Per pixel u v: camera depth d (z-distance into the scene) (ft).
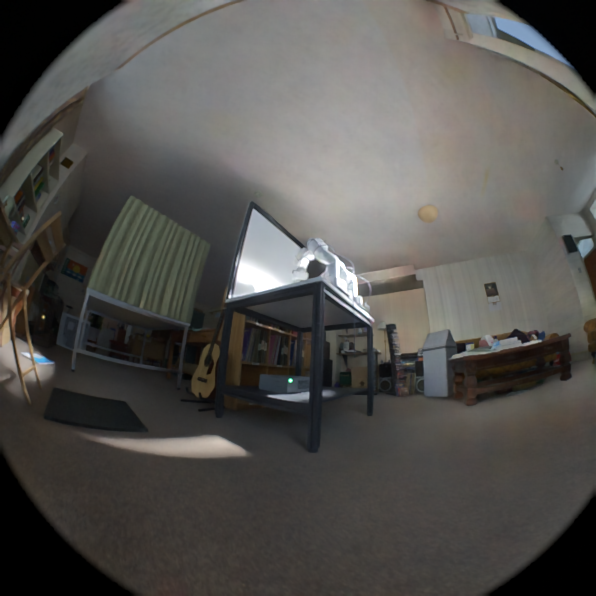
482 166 5.239
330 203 8.634
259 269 5.888
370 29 1.953
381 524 0.812
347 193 7.999
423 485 1.243
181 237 6.803
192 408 3.945
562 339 2.866
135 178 6.242
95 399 1.995
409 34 1.801
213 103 4.118
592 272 4.335
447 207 7.833
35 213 2.178
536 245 7.750
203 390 4.394
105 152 4.356
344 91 3.979
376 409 5.570
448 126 4.284
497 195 6.247
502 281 9.936
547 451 0.699
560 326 5.779
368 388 5.046
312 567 0.435
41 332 4.768
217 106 4.251
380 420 4.192
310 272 15.159
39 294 3.497
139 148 4.913
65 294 9.447
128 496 0.589
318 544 0.655
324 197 8.310
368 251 12.115
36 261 3.131
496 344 4.415
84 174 4.779
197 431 2.589
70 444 0.644
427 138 4.974
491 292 10.230
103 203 7.021
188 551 0.365
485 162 5.017
